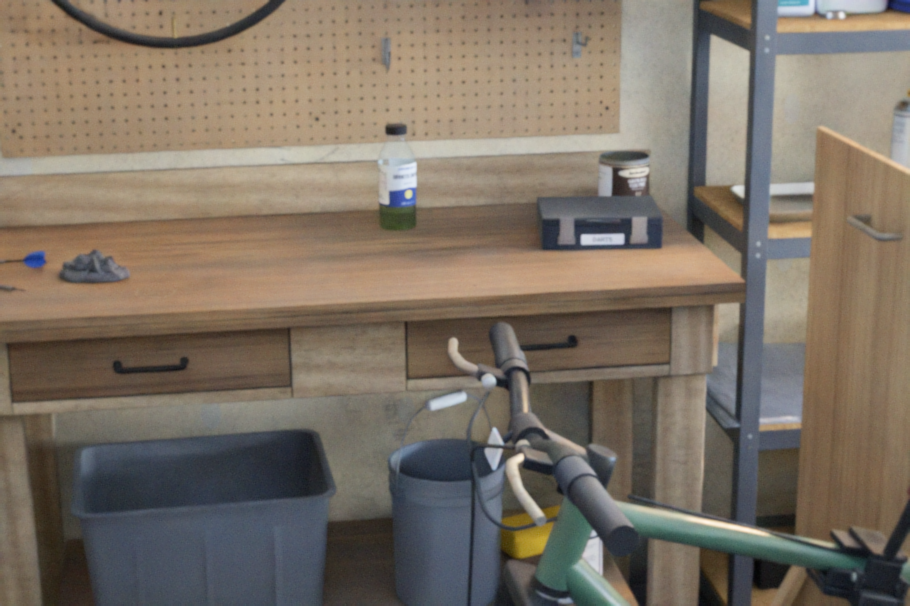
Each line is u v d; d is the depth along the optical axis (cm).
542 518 153.0
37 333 275.6
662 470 307.8
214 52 328.9
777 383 346.5
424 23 333.3
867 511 274.9
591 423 358.0
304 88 333.4
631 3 340.7
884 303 263.6
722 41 345.7
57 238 324.4
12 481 290.3
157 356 283.6
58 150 329.8
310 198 340.5
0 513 291.6
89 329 276.7
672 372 298.4
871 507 273.2
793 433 327.4
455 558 318.2
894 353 261.0
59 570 349.2
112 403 285.1
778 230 316.3
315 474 333.9
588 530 181.3
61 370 281.9
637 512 182.4
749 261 315.6
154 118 333.2
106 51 325.8
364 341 288.4
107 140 330.7
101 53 325.8
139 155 334.9
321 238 322.1
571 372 295.7
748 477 328.3
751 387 323.0
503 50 337.1
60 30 323.4
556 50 338.7
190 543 309.5
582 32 338.4
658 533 182.9
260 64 330.8
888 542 183.3
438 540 317.0
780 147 354.0
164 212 336.9
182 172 335.2
